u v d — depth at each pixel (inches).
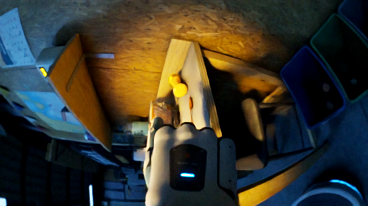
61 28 9.47
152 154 4.28
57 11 7.33
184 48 16.74
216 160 3.76
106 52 15.38
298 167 12.23
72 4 7.79
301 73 21.43
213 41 17.09
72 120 17.13
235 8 12.76
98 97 23.55
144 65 19.13
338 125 18.03
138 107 29.31
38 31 7.54
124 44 15.14
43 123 28.42
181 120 18.25
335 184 11.80
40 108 21.06
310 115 17.56
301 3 10.62
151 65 19.41
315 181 18.91
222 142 4.43
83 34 11.75
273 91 29.00
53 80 8.20
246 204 8.24
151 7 11.68
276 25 14.61
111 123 34.72
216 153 4.00
